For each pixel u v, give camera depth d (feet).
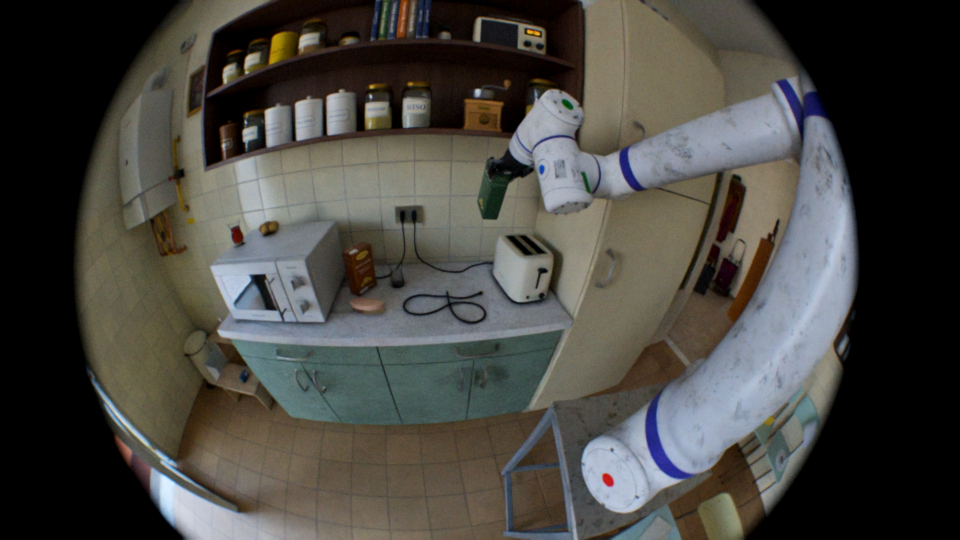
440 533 2.186
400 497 2.716
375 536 1.949
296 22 1.507
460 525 2.344
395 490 2.821
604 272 2.462
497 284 3.371
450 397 3.360
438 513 2.527
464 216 3.549
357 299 2.694
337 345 2.341
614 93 1.649
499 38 1.908
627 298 2.792
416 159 3.022
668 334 6.194
